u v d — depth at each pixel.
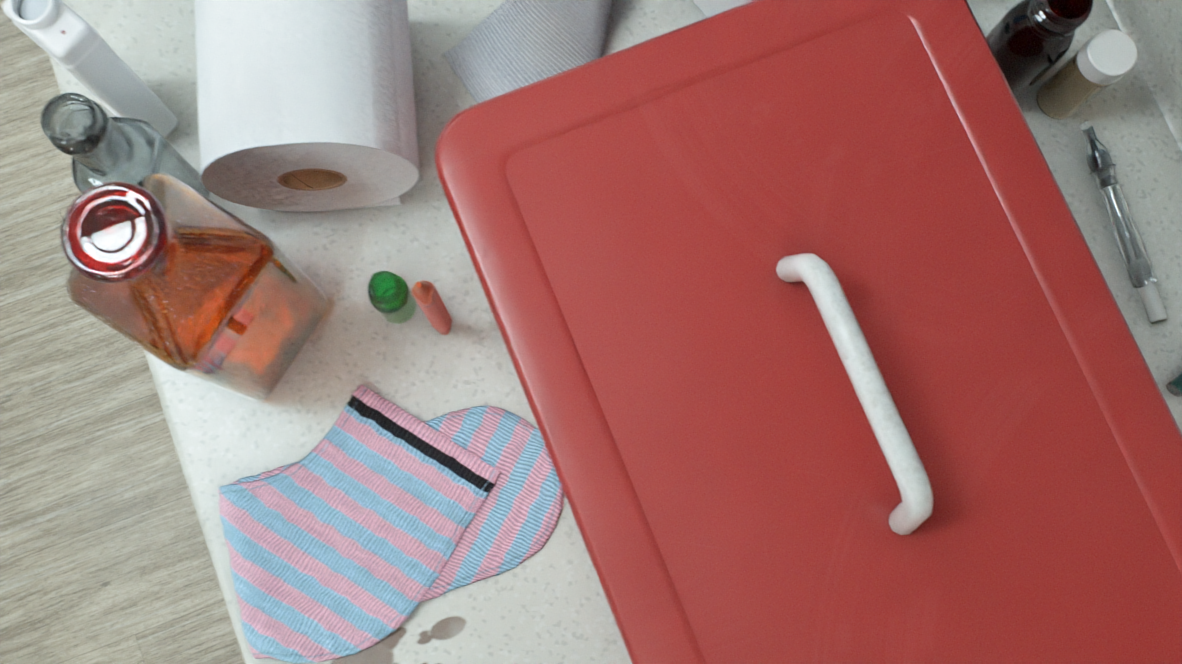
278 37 0.517
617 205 0.483
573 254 0.479
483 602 0.579
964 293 0.478
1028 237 0.480
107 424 1.492
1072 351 0.474
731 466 0.464
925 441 0.467
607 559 0.455
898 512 0.442
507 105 0.488
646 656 0.448
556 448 0.463
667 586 0.454
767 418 0.468
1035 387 0.471
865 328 0.475
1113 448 0.467
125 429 1.491
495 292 0.474
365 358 0.601
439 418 0.594
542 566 0.583
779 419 0.468
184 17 0.634
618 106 0.490
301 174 0.575
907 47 0.497
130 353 1.509
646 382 0.470
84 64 0.518
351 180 0.568
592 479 0.461
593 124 0.489
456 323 0.605
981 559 0.458
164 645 1.443
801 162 0.487
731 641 0.452
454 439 0.591
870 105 0.492
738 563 0.457
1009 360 0.473
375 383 0.599
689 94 0.492
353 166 0.548
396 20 0.555
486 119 0.487
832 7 0.498
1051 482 0.464
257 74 0.514
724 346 0.473
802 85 0.493
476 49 0.626
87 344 1.510
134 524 1.469
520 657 0.575
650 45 0.494
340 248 0.611
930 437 0.467
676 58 0.493
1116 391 0.469
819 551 0.458
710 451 0.465
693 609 0.454
